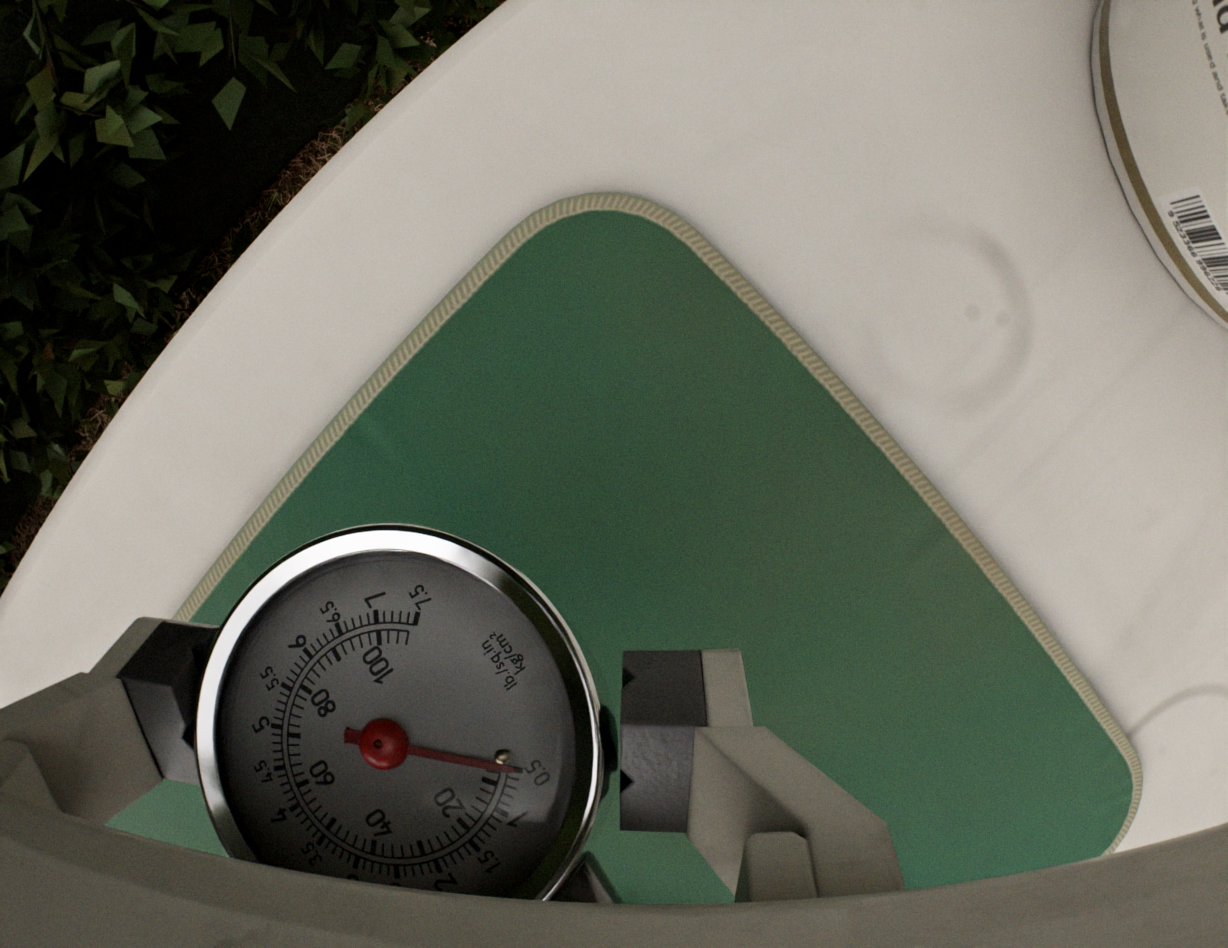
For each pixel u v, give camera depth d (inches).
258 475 6.66
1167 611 6.47
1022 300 6.19
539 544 6.48
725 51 6.05
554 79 6.14
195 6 14.43
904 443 6.39
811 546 6.39
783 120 6.10
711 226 6.25
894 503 6.32
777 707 6.58
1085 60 5.85
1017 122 5.99
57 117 14.51
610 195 6.12
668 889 6.85
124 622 6.92
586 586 6.51
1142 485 6.33
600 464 6.38
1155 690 6.57
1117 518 6.38
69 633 6.98
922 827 6.68
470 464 6.43
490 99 6.18
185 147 25.10
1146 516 6.37
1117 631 6.51
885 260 6.21
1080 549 6.43
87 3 15.22
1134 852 1.99
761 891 2.36
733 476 6.35
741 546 6.42
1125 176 5.77
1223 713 6.58
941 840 6.70
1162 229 5.59
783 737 6.61
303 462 6.48
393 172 6.29
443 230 6.33
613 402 6.32
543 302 6.24
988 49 5.91
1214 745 6.63
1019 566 6.48
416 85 6.20
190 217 29.36
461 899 2.04
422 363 6.34
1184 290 5.98
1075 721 6.50
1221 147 4.19
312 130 31.86
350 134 28.65
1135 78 4.99
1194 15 3.88
